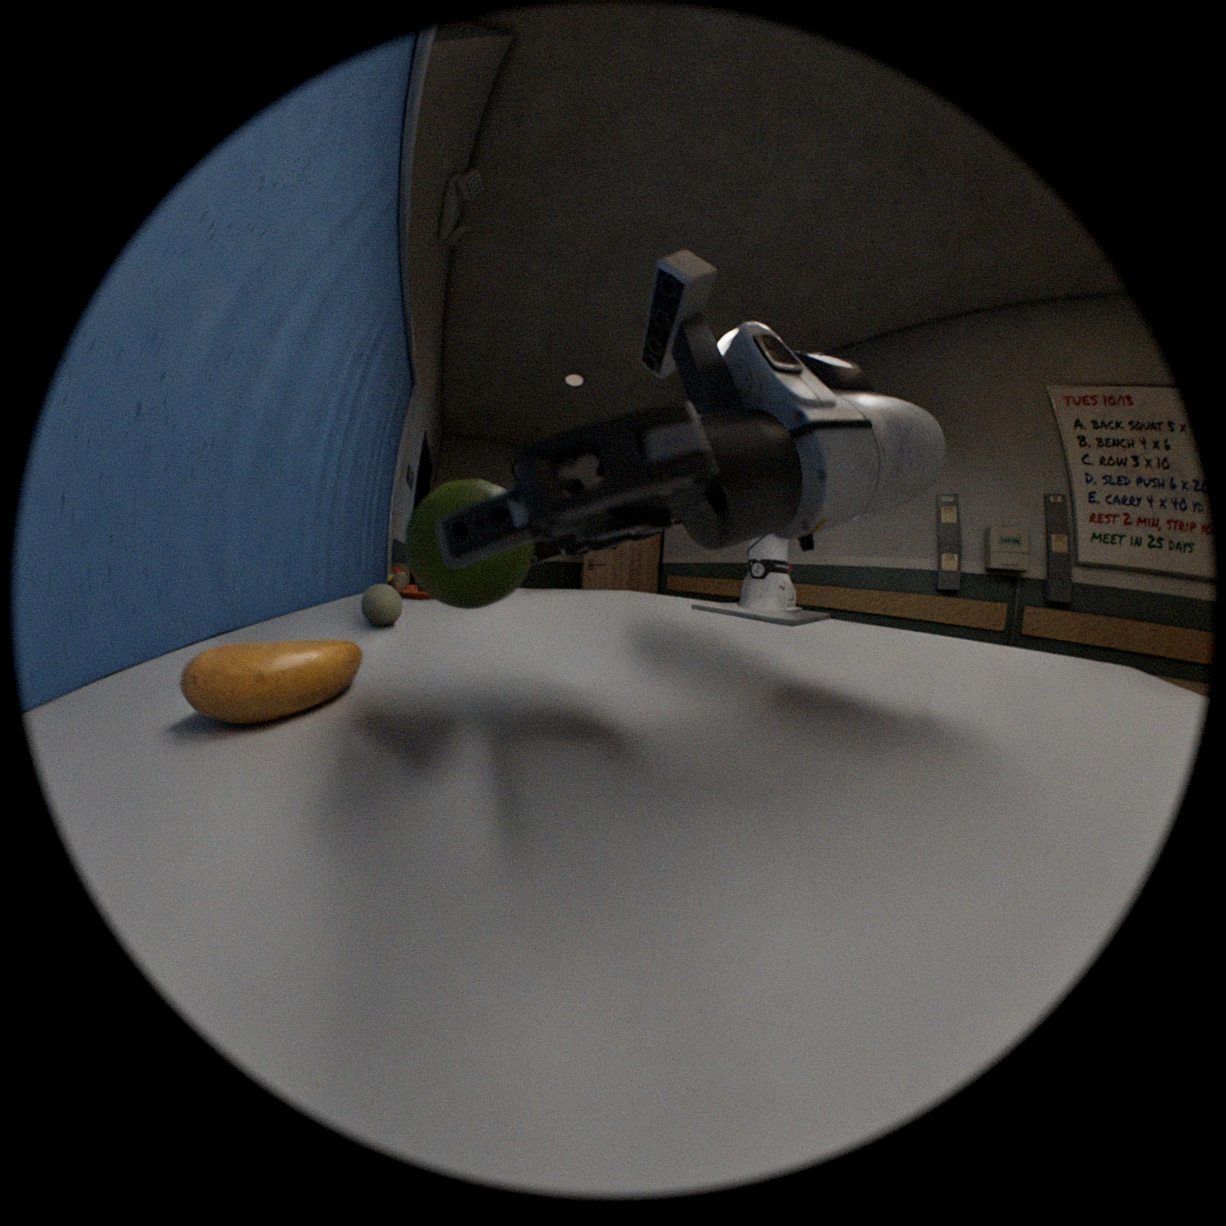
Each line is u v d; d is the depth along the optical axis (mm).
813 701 164
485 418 2520
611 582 2512
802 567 1592
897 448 99
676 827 72
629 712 157
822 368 120
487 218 518
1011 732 63
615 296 1095
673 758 112
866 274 528
